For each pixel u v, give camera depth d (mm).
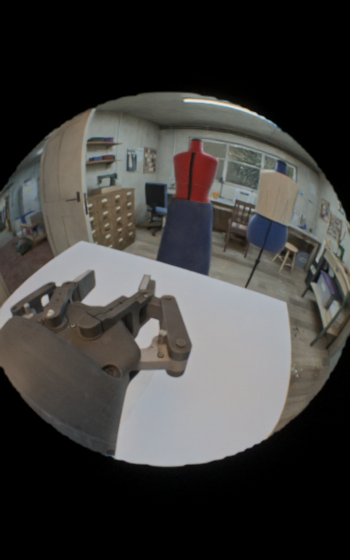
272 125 622
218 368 382
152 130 2125
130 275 679
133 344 74
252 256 2487
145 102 875
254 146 1818
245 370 369
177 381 353
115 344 71
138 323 112
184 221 1178
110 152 1676
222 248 2600
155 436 220
